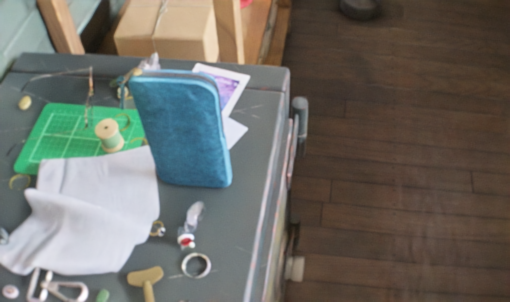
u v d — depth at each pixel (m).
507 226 1.392
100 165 0.659
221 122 0.547
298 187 1.512
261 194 0.634
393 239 1.389
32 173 0.660
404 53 1.873
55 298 0.549
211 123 0.540
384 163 1.556
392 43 1.911
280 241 0.789
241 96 0.741
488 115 1.666
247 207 0.622
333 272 1.335
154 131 0.562
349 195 1.487
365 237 1.397
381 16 2.020
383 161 1.560
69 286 0.554
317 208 1.464
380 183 1.510
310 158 1.578
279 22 1.803
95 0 1.151
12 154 0.687
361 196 1.483
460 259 1.337
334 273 1.333
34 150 0.686
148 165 0.660
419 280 1.306
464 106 1.696
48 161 0.658
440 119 1.661
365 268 1.338
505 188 1.476
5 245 0.581
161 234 0.597
